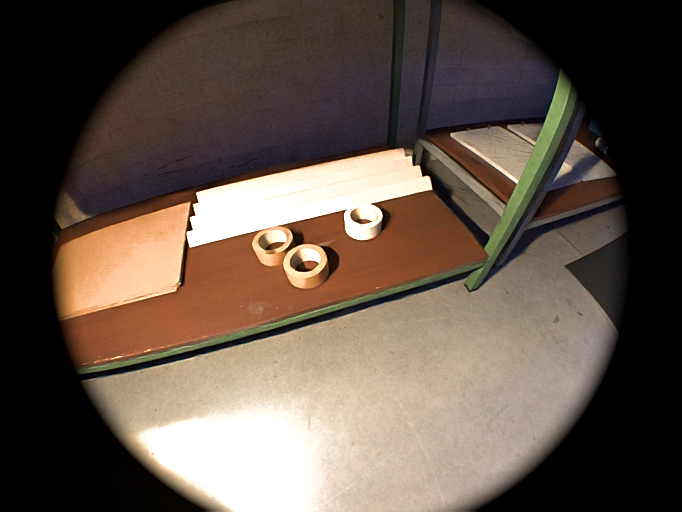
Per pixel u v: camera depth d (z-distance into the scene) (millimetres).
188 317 578
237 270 664
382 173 867
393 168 921
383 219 760
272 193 858
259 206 805
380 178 863
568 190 751
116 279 646
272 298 601
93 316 588
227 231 745
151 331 556
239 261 685
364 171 904
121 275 654
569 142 480
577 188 757
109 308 603
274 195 859
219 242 739
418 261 647
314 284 604
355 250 685
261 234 680
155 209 880
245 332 574
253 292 615
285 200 817
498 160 854
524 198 498
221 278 650
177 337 545
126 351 523
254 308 586
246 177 970
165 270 656
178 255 690
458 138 978
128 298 604
